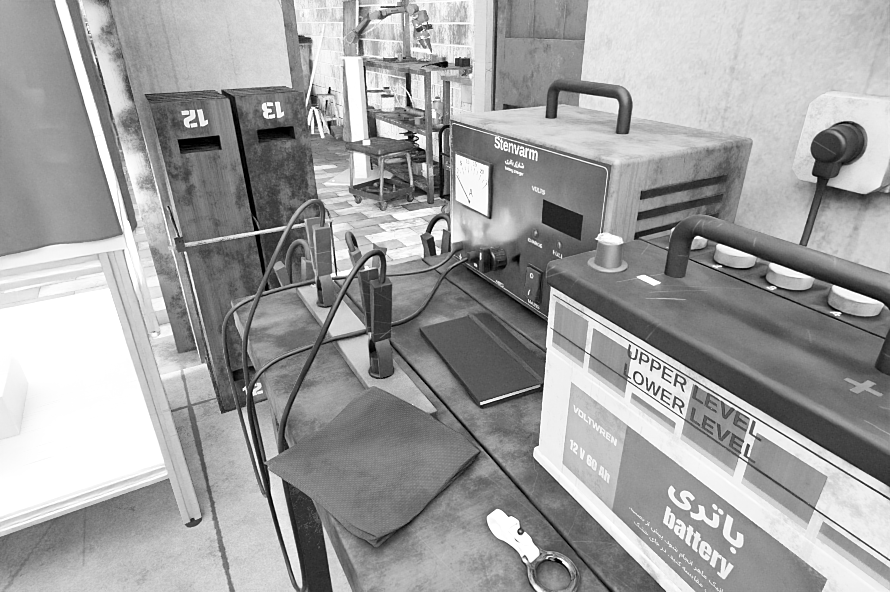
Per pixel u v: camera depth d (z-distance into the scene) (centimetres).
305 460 44.3
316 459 44.4
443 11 399.0
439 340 59.9
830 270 26.2
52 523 144.8
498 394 51.2
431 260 82.2
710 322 29.5
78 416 147.2
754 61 62.3
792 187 61.8
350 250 80.7
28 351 176.4
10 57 88.6
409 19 445.8
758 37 61.4
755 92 63.0
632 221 51.8
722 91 66.5
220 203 162.8
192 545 138.3
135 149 183.6
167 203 183.2
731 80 65.2
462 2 375.6
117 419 146.0
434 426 46.2
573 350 37.3
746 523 28.0
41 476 127.9
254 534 141.1
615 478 36.5
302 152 173.3
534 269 62.0
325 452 45.1
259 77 181.9
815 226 60.6
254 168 168.0
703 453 29.4
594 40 82.1
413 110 419.4
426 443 44.4
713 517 29.9
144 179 188.3
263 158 168.3
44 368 167.7
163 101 150.8
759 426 26.1
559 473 42.3
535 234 60.2
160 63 167.1
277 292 73.0
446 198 364.6
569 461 40.8
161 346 222.9
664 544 33.8
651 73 74.7
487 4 229.8
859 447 21.9
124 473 128.5
